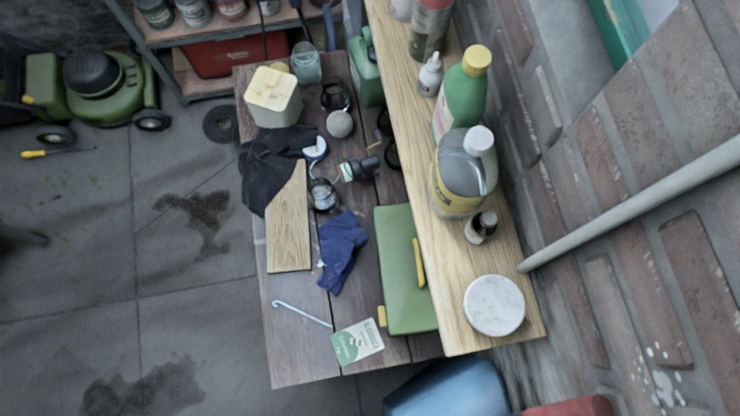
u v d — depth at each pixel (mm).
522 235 781
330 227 1230
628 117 448
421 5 738
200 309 2008
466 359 1268
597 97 503
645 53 419
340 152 1298
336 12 1876
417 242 1064
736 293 368
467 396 1029
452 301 745
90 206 2139
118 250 2080
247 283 2043
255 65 1377
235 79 1363
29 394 1901
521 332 732
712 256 382
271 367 1128
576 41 597
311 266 1202
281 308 1170
